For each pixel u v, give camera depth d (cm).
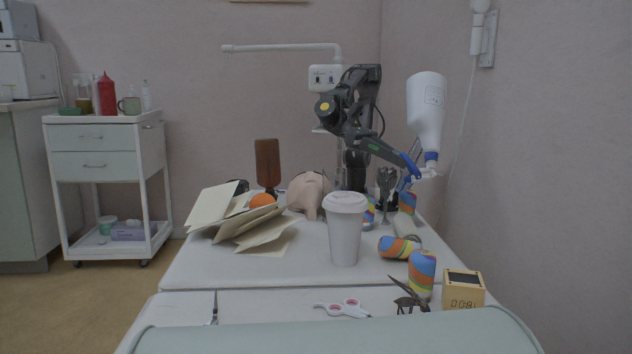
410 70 176.6
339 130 106.4
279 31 231.8
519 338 50.1
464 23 120.6
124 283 203.7
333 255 86.5
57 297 191.2
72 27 226.1
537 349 48.6
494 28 101.3
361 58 237.6
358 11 231.2
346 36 234.2
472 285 66.2
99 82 202.8
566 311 76.7
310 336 50.9
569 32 74.9
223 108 240.9
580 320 73.0
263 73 237.1
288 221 99.0
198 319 67.9
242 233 101.6
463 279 68.1
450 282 67.1
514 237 94.6
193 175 249.9
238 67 235.6
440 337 50.5
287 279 81.5
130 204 252.4
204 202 105.0
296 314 69.3
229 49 188.4
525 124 89.5
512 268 95.6
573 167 74.3
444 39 136.6
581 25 71.8
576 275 73.9
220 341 49.4
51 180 202.7
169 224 250.8
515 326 52.0
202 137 244.4
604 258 67.1
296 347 48.9
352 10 231.0
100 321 172.8
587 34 70.4
